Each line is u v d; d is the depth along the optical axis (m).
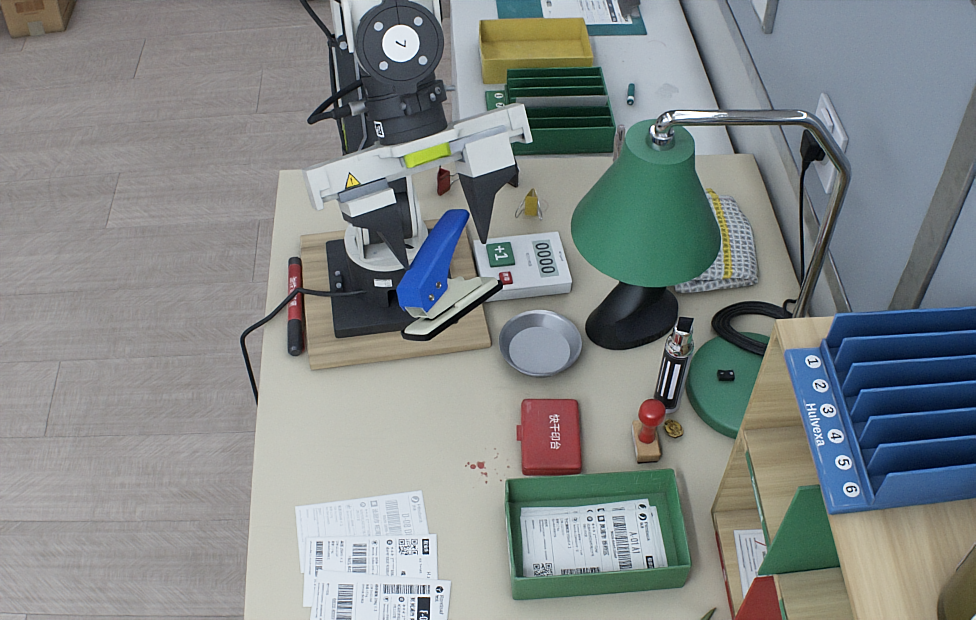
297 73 2.796
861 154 1.076
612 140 1.505
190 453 2.009
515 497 1.068
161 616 1.781
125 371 2.137
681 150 0.881
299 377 1.182
